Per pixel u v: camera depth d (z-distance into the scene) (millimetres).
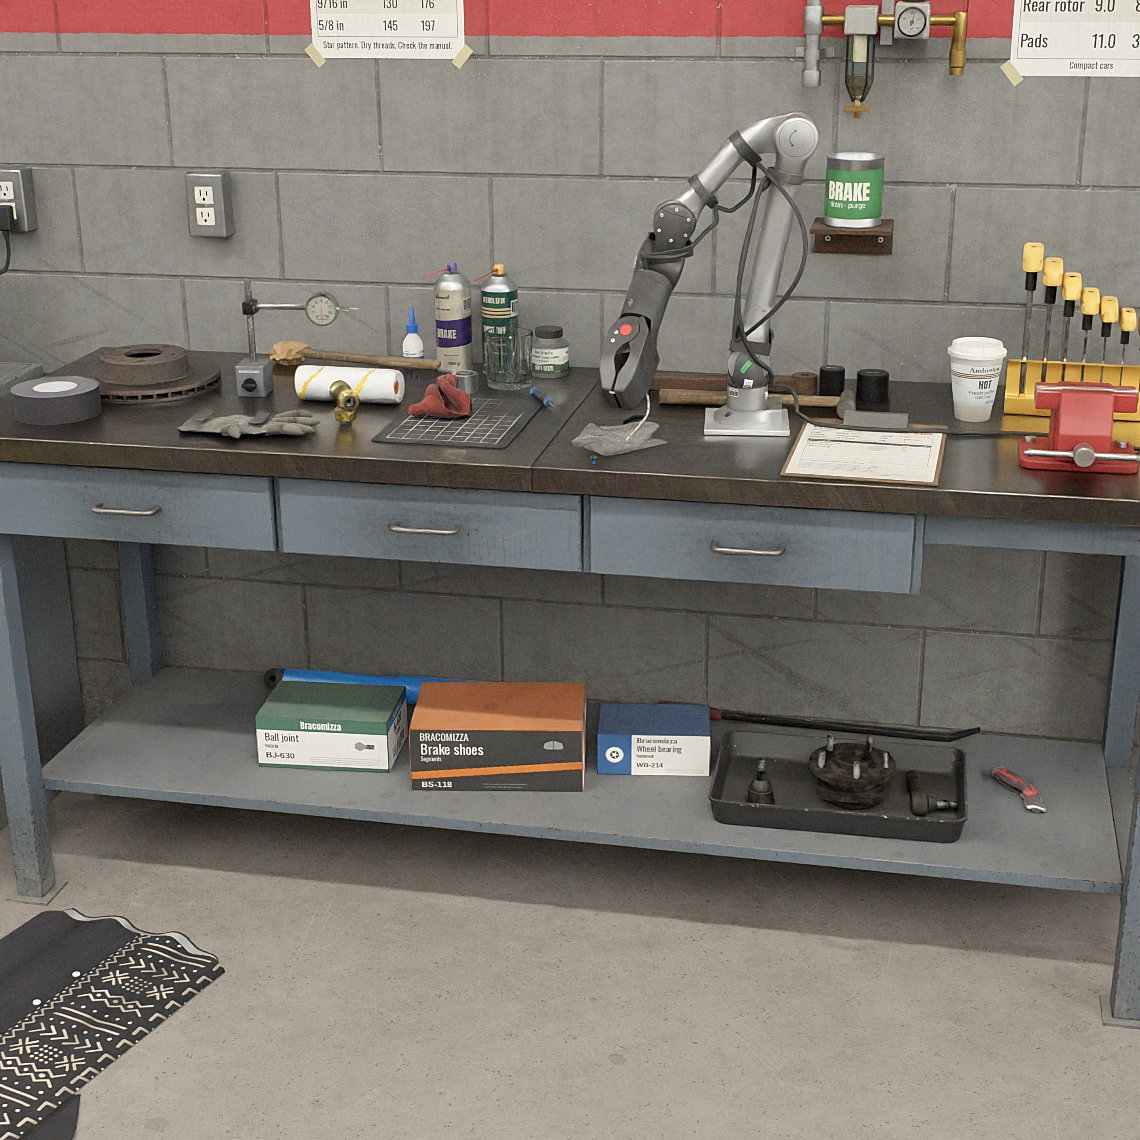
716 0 2961
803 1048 2735
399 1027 2796
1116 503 2473
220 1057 2727
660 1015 2821
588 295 3184
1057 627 3213
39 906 3149
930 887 3182
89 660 3682
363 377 2959
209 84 3198
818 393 3025
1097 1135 2535
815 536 2609
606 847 3329
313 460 2713
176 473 2798
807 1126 2560
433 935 3047
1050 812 2983
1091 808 2994
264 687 3495
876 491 2541
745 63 2987
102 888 3205
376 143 3170
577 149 3097
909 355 3099
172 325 3378
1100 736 3268
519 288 3207
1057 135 2921
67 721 3645
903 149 2981
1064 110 2905
